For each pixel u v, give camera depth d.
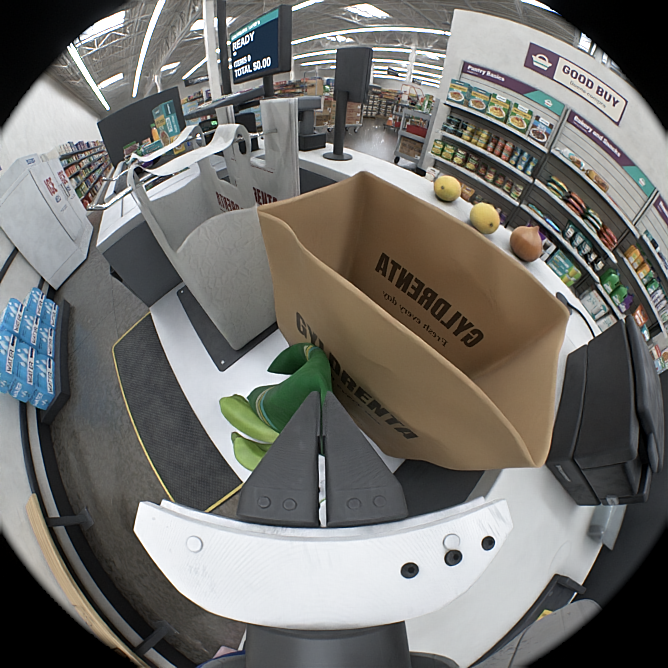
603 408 0.089
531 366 0.149
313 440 0.085
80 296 1.196
